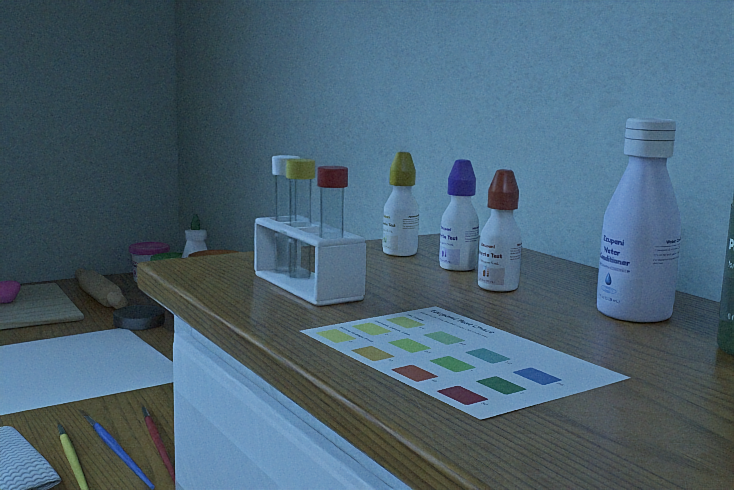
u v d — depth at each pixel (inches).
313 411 17.08
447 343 19.21
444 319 21.02
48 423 34.78
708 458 13.91
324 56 41.80
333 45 40.99
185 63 57.51
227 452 21.73
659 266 20.86
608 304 21.51
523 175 30.60
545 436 14.57
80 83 56.02
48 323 47.51
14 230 55.60
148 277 25.35
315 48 42.48
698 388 16.97
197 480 23.81
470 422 15.06
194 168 57.75
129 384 39.10
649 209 20.70
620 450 14.11
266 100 47.61
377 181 38.73
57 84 55.31
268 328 20.04
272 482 19.54
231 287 23.57
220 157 53.81
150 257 53.89
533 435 14.60
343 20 40.03
